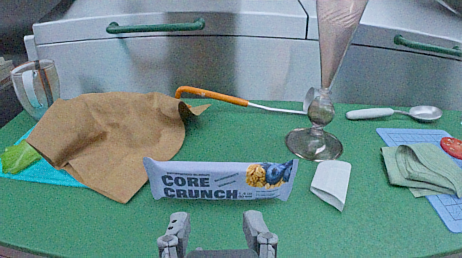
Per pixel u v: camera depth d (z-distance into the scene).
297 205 0.289
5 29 0.833
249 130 0.426
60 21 0.445
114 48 0.480
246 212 0.175
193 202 0.289
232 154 0.370
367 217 0.270
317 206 0.287
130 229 0.250
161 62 0.499
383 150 0.362
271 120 0.457
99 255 0.219
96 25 0.454
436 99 0.539
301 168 0.346
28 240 0.219
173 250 0.126
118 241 0.236
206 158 0.360
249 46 0.485
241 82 0.524
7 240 0.213
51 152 0.284
